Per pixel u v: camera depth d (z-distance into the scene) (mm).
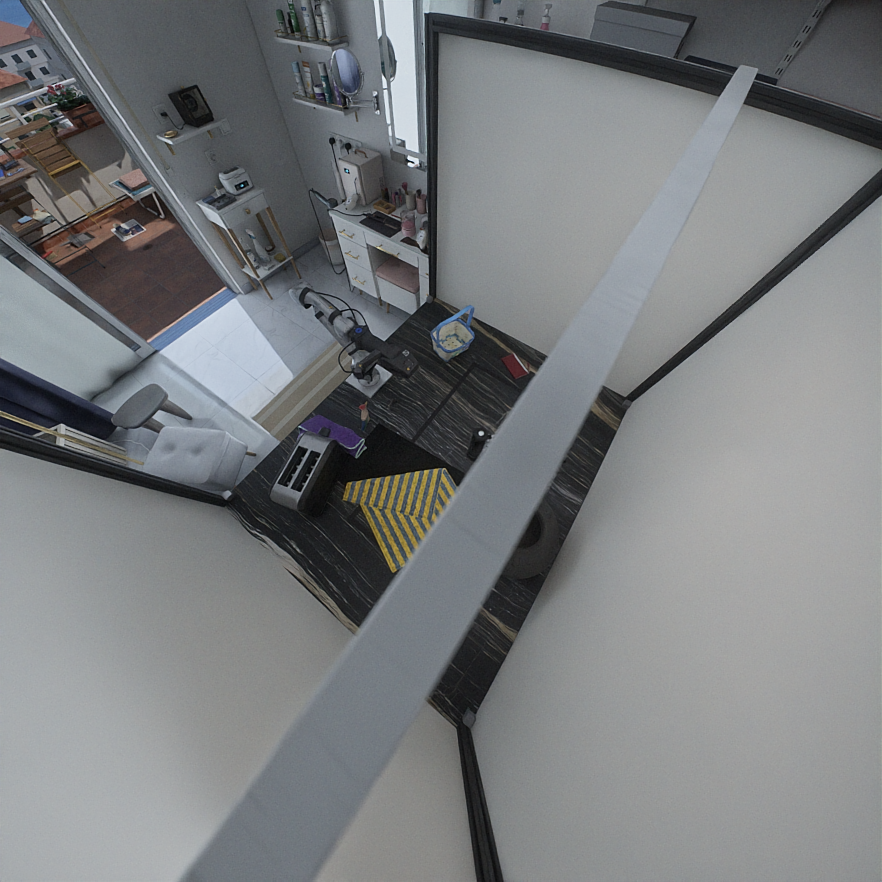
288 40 1563
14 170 2464
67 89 2539
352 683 106
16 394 1506
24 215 2742
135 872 196
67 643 309
